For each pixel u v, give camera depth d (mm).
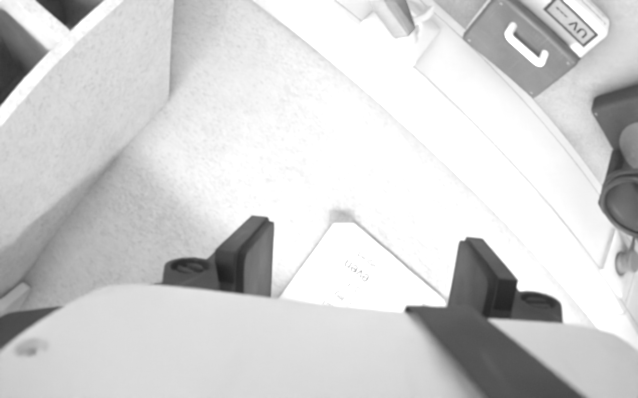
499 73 566
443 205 620
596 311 653
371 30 506
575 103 529
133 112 438
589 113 523
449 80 534
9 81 442
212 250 517
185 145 524
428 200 614
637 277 620
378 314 67
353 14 506
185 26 544
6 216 301
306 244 552
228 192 532
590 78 476
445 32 547
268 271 139
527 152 559
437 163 628
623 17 365
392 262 578
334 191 573
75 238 469
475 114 539
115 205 489
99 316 56
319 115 582
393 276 576
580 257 577
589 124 539
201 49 546
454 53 545
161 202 506
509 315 97
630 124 436
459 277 130
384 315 66
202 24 551
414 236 599
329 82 594
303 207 558
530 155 560
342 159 583
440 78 530
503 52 470
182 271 97
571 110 545
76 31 237
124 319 56
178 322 56
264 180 547
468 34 483
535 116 576
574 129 568
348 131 591
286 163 559
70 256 464
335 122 588
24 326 75
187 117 529
